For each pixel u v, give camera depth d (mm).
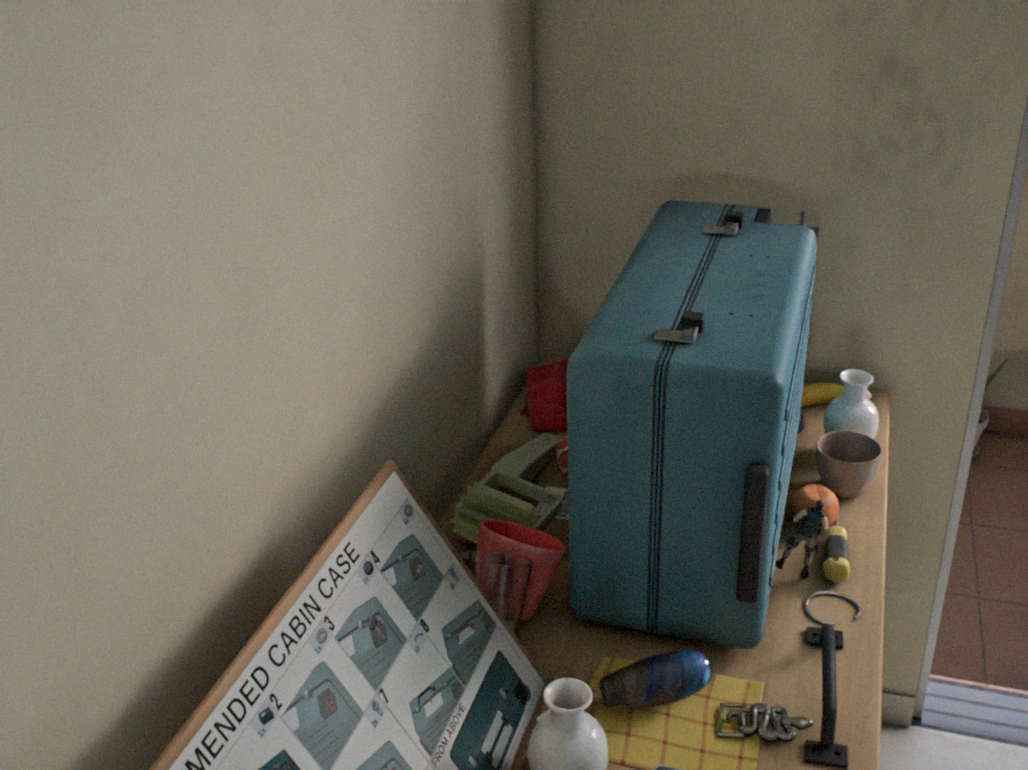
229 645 1065
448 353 1567
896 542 2003
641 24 1720
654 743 1170
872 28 1623
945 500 1935
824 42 1652
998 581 2569
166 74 866
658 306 1271
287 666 929
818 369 1894
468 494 1472
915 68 1631
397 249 1348
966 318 1778
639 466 1195
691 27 1699
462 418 1660
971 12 1575
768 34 1670
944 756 2109
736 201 1803
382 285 1317
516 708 1166
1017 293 2971
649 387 1147
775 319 1230
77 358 804
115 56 805
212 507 1006
